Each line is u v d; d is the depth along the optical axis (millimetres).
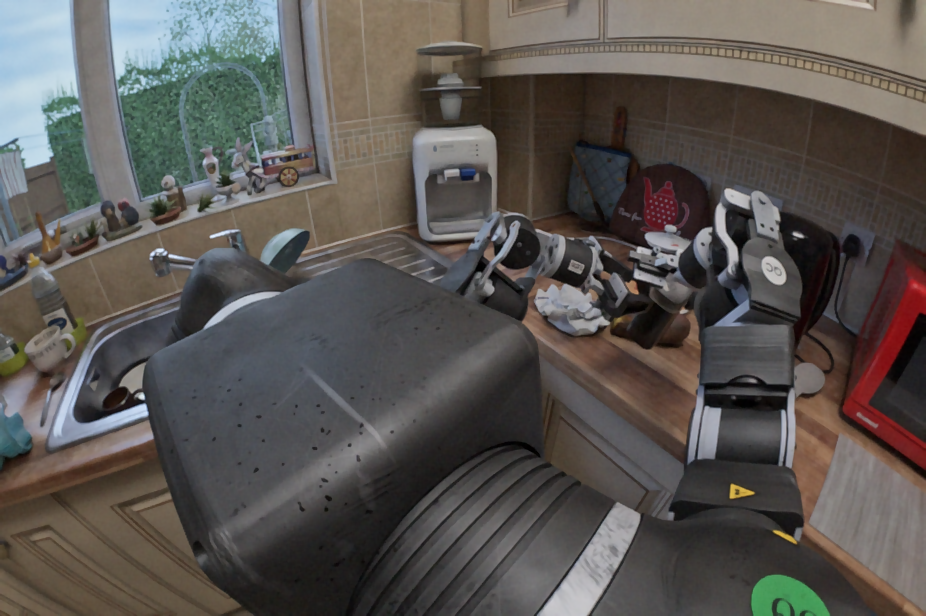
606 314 421
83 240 734
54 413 455
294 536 63
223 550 55
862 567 200
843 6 222
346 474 74
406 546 80
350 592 74
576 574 69
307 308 130
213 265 197
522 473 100
